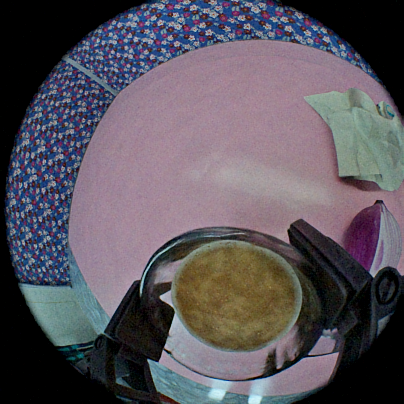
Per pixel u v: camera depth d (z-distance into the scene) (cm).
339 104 9.0
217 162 14.5
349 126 6.7
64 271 37.2
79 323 74.3
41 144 17.5
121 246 18.3
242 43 19.4
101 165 27.7
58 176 34.6
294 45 13.1
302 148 11.3
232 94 15.7
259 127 13.4
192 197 14.8
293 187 11.3
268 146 12.7
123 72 35.5
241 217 12.7
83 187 33.3
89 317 26.2
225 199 13.5
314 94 11.0
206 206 14.1
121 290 17.4
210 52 22.5
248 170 13.1
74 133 37.1
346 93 8.0
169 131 18.5
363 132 6.5
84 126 41.8
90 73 24.1
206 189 14.4
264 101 13.7
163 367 11.9
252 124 13.8
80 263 28.2
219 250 6.0
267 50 15.6
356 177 7.7
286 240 10.7
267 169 12.5
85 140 46.0
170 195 16.0
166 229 15.4
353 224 6.1
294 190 11.2
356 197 8.2
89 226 25.4
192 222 14.4
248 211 12.5
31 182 16.3
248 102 14.5
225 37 21.2
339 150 8.4
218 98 16.4
